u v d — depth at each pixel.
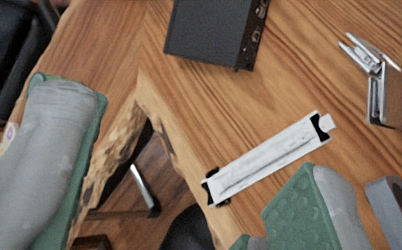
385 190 0.437
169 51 0.716
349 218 0.082
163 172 1.898
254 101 0.637
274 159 0.598
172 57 0.776
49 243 0.052
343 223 0.080
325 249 0.076
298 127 0.576
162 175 1.901
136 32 0.861
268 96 0.620
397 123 0.443
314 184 0.087
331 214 0.082
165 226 1.857
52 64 1.105
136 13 0.866
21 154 0.060
